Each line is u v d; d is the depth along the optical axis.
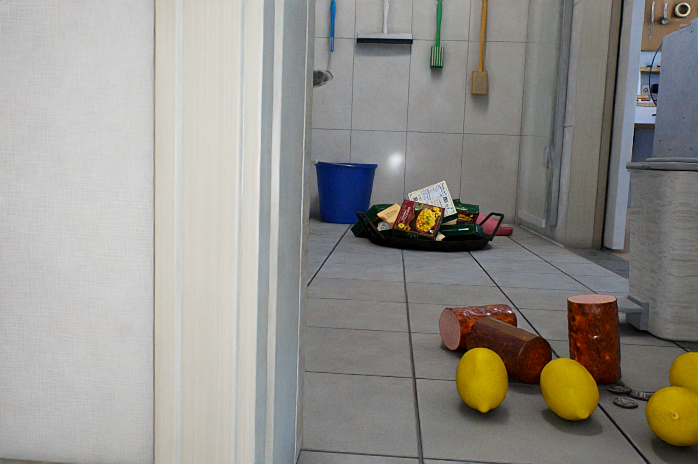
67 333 0.371
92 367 0.372
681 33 2.423
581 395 0.597
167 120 0.340
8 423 0.380
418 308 1.082
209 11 0.334
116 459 0.377
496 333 0.746
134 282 0.364
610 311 0.712
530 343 0.703
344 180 2.488
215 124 0.341
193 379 0.358
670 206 0.904
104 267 0.364
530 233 2.423
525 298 1.199
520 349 0.701
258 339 0.360
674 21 4.676
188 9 0.335
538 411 0.640
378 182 2.759
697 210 0.894
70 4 0.349
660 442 0.577
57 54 0.352
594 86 1.944
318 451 0.538
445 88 2.692
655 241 0.942
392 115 2.722
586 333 0.720
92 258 0.364
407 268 1.496
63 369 0.373
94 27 0.349
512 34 2.647
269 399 0.393
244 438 0.363
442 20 2.662
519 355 0.699
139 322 0.367
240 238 0.349
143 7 0.346
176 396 0.358
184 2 0.334
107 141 0.356
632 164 1.013
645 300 0.979
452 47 2.671
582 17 1.924
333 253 1.698
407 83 2.702
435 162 2.731
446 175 2.734
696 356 0.669
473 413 0.629
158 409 0.359
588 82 1.944
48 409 0.377
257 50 0.337
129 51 0.349
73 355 0.372
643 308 0.967
